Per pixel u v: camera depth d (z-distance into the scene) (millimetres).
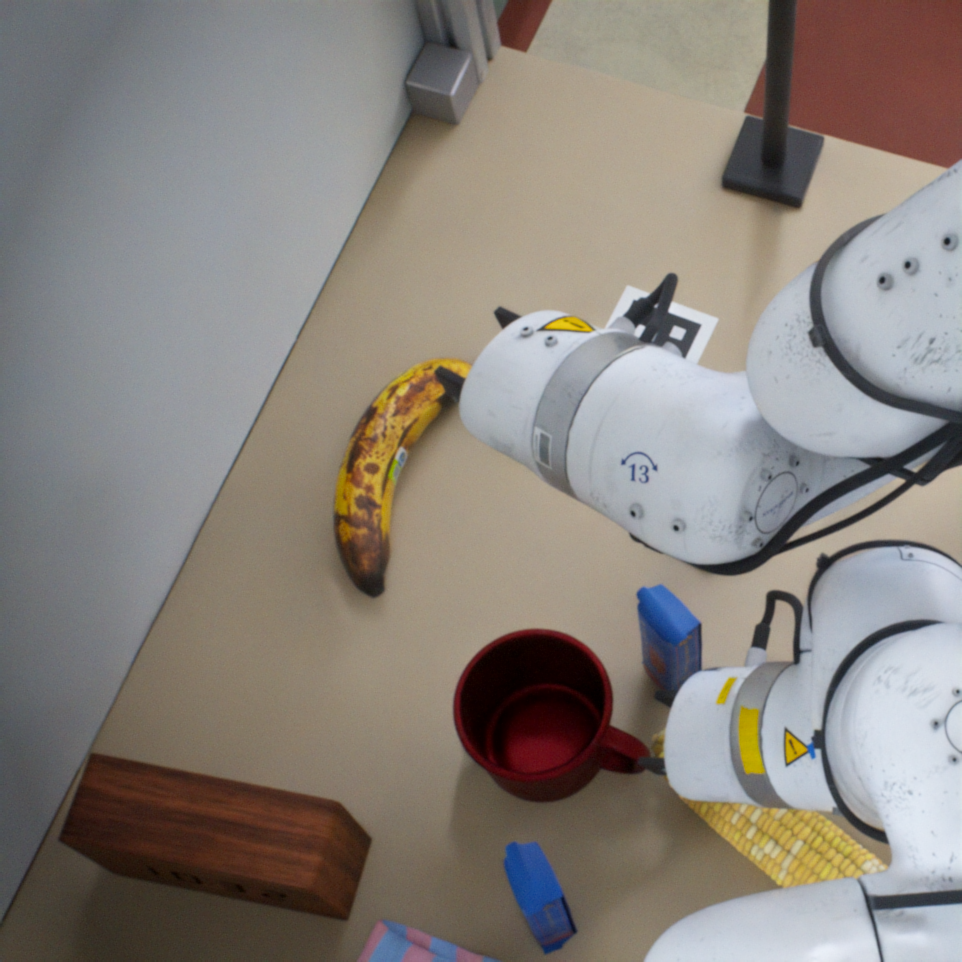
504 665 944
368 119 1099
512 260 1120
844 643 701
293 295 1062
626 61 2144
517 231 1130
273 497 1037
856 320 585
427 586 1016
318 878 847
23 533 824
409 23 1120
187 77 852
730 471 645
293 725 975
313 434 1057
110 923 922
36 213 755
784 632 1014
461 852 947
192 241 908
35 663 873
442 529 1033
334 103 1038
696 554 662
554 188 1146
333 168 1066
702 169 1159
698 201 1147
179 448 966
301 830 852
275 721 975
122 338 864
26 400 792
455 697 904
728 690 855
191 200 894
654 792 967
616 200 1144
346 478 1007
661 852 952
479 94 1178
